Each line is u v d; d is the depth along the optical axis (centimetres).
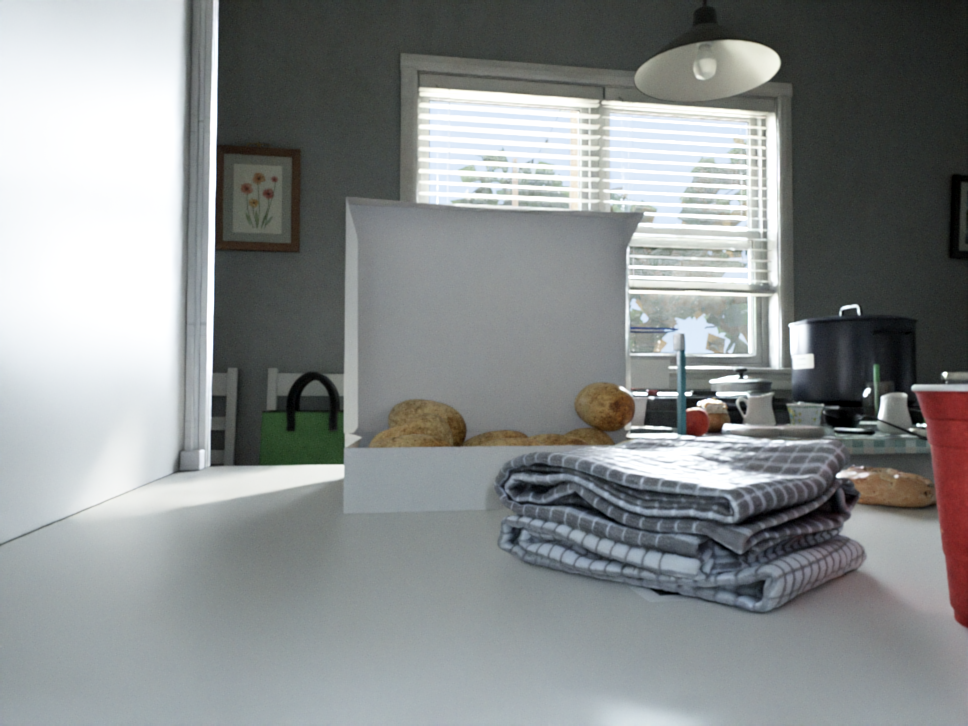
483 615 34.6
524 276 97.8
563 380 98.0
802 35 305.6
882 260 307.8
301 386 244.4
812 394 213.3
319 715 23.8
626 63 292.4
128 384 78.1
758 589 35.9
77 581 40.7
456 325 95.7
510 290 97.3
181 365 101.1
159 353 90.0
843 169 306.4
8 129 51.1
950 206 314.1
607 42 291.4
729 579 35.6
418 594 38.3
